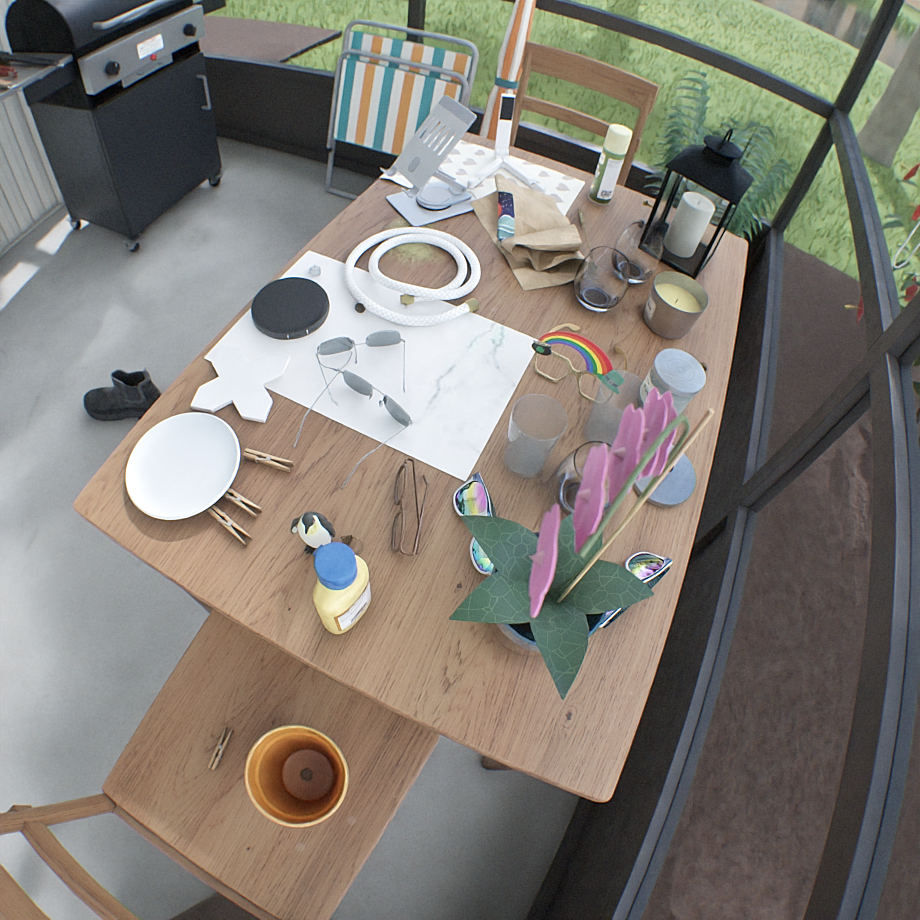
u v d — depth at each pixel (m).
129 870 0.979
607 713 0.631
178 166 1.952
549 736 0.612
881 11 1.040
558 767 0.594
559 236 0.990
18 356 1.698
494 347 0.913
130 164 1.724
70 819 0.605
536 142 1.937
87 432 1.571
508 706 0.628
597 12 1.461
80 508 0.695
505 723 0.617
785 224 1.723
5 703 1.124
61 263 1.961
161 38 1.504
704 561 1.262
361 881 1.050
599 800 0.576
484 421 0.835
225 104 2.369
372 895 1.035
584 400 0.876
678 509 0.790
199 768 0.768
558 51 1.422
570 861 1.065
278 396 0.825
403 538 0.688
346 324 0.910
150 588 1.353
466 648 0.661
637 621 0.696
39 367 1.681
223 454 0.749
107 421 1.600
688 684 0.959
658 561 0.719
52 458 1.510
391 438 0.804
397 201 1.098
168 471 0.732
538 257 1.043
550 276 1.023
